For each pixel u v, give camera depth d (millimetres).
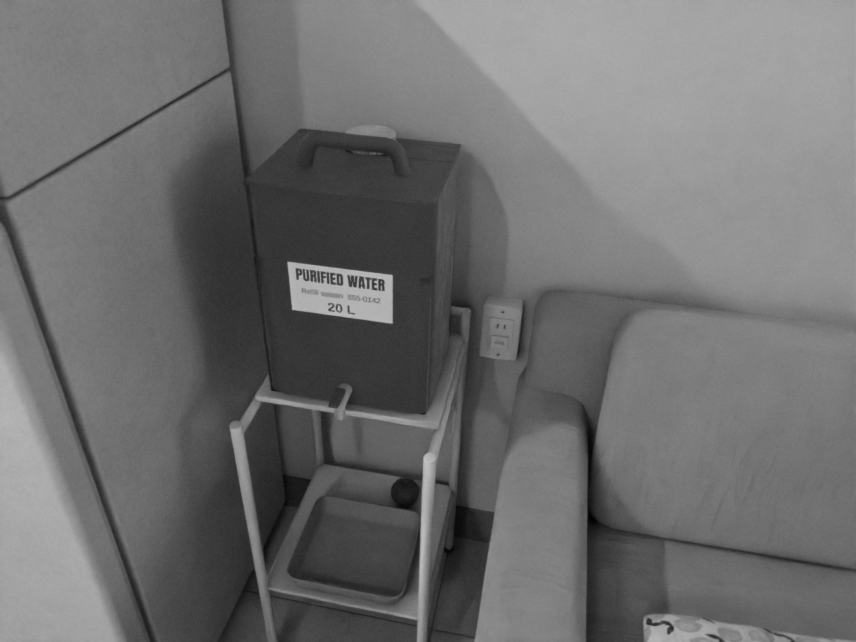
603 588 1059
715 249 1128
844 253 1089
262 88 1131
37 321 764
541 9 983
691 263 1149
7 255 692
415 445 1512
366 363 1032
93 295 835
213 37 1032
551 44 1006
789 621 1016
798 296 1144
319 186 897
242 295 1260
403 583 1258
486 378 1370
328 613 1469
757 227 1094
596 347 1096
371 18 1036
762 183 1054
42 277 745
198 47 994
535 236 1179
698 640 866
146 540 1039
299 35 1071
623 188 1102
